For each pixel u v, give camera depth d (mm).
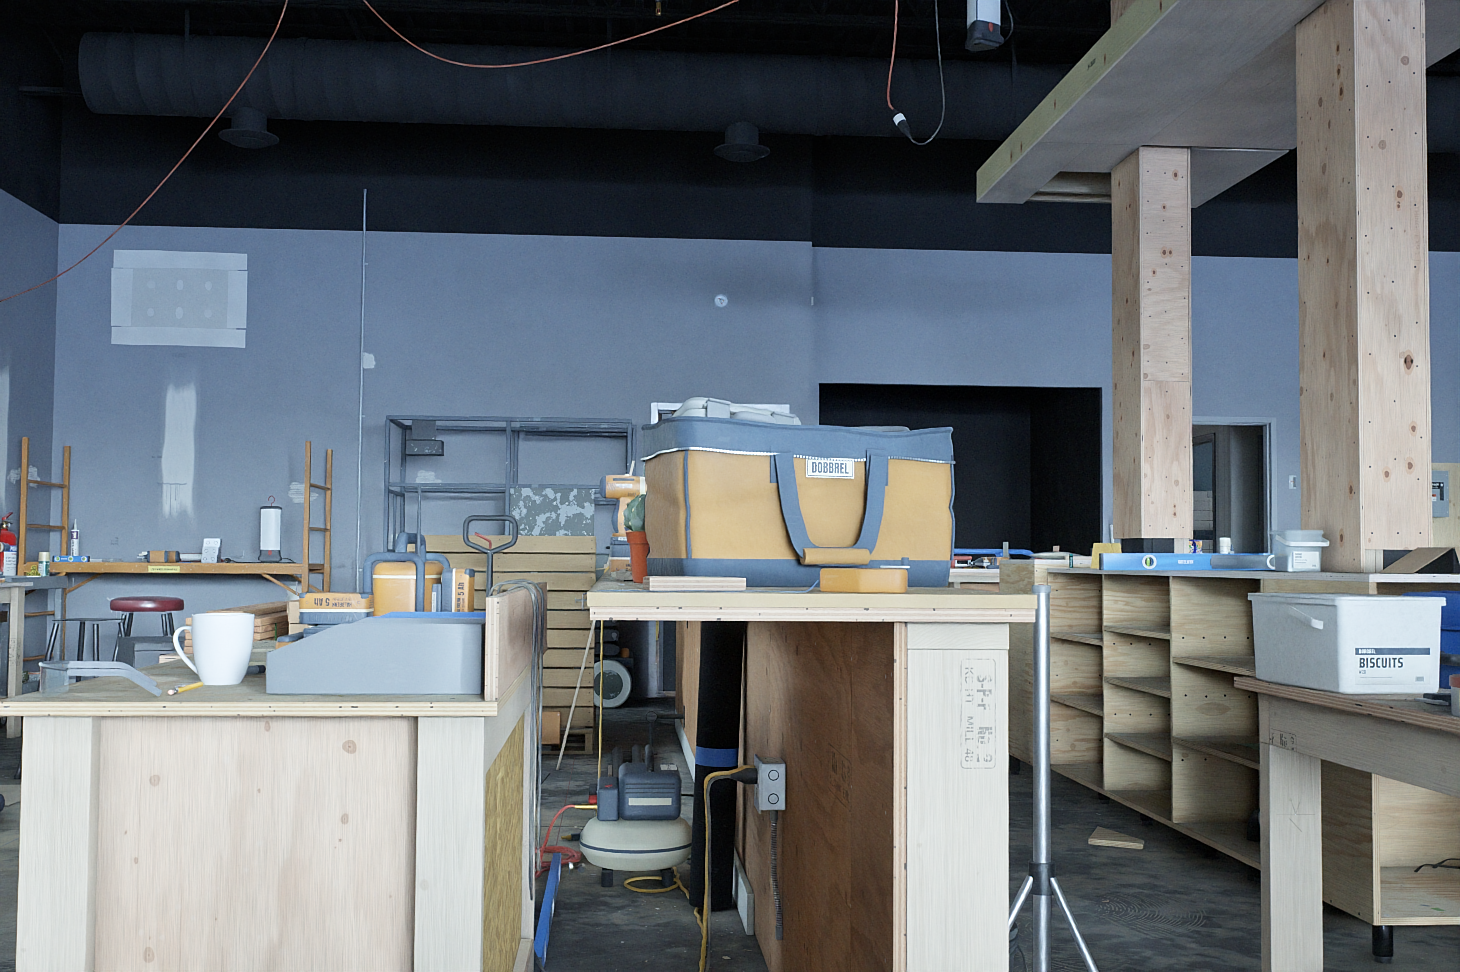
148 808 1960
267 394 10248
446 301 10369
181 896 1958
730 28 9648
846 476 2342
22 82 9551
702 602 1889
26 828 1911
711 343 10493
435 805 1950
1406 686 2164
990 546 12684
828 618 1900
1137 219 6080
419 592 2974
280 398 10254
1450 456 10678
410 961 1976
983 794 1934
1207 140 5956
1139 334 6041
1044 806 2750
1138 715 5525
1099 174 6845
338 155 10362
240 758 1972
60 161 10214
